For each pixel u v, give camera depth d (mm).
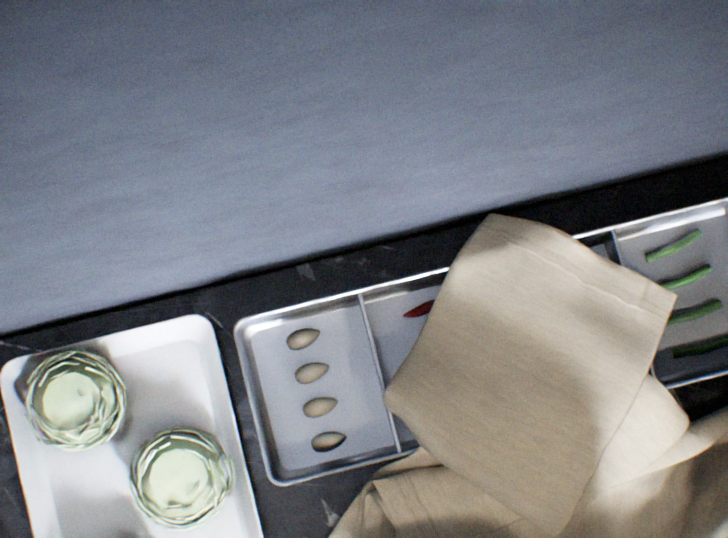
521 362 944
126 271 845
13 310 890
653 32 560
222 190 664
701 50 619
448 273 960
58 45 389
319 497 986
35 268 751
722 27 583
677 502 974
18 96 428
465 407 937
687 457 969
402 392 936
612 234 970
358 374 993
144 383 991
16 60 393
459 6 451
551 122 704
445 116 622
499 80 576
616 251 971
